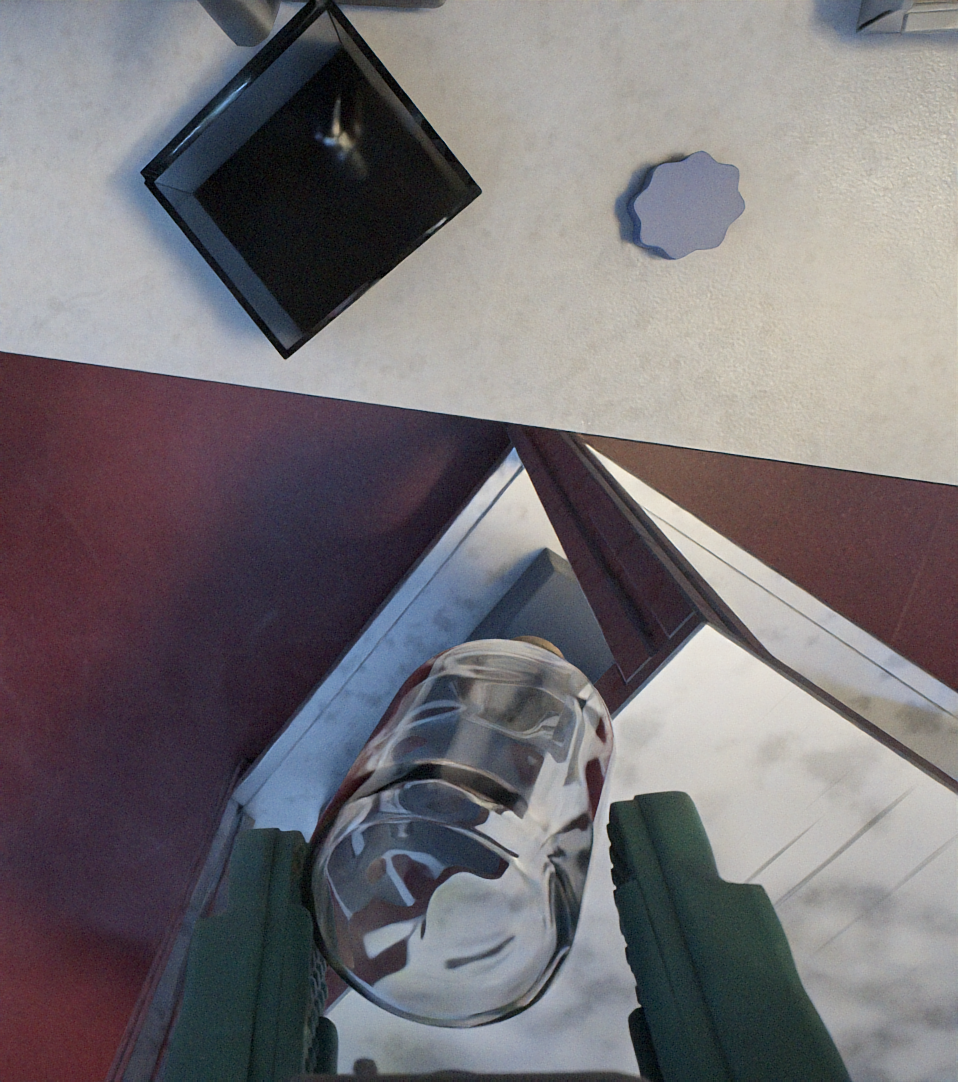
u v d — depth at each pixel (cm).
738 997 13.5
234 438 136.5
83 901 162.4
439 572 119.0
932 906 45.4
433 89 42.2
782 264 40.4
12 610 152.6
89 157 46.8
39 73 46.5
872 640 109.1
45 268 48.8
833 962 47.3
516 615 108.3
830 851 46.1
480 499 116.6
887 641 120.8
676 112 40.1
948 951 45.7
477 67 41.6
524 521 114.9
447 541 118.9
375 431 131.1
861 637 109.3
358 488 133.6
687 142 40.2
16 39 46.4
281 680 143.4
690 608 47.1
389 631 122.5
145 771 153.2
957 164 38.0
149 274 47.4
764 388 41.6
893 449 40.9
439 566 119.9
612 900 49.5
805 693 44.7
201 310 47.2
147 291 47.7
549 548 114.9
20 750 158.5
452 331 44.4
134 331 48.3
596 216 41.7
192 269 46.8
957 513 115.5
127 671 149.8
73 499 145.2
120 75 45.5
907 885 45.5
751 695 45.3
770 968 13.7
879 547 118.5
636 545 58.6
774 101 39.1
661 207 39.7
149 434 139.6
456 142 42.5
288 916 17.2
